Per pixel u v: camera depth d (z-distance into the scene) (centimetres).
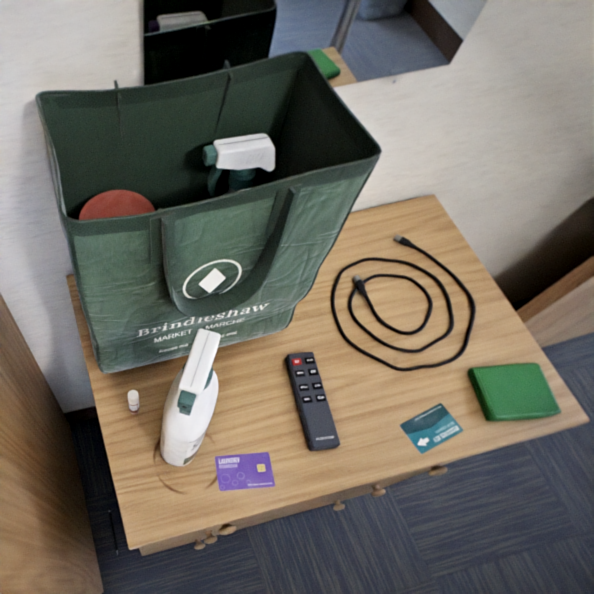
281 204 44.0
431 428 68.2
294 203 42.7
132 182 60.0
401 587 129.1
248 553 133.2
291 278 57.1
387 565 131.4
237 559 132.6
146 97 49.4
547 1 57.3
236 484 65.3
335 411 69.5
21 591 48.4
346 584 129.6
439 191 87.3
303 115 53.2
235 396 70.7
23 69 48.7
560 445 144.6
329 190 44.3
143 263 46.6
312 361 70.4
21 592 48.3
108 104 49.1
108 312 53.2
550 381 70.9
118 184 59.8
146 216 41.0
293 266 54.7
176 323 60.1
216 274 51.7
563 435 145.9
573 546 132.7
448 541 133.7
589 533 134.0
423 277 79.0
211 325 64.0
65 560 79.7
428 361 72.6
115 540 134.6
